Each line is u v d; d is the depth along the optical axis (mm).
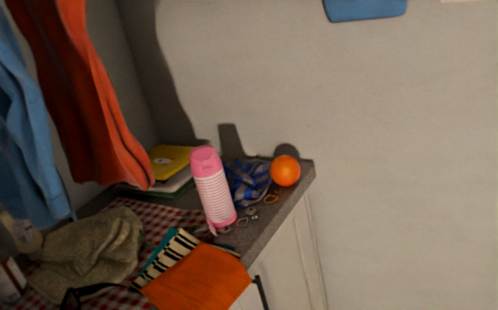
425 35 858
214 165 874
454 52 842
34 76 1050
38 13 765
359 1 845
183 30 1191
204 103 1288
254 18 1055
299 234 1140
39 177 623
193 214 1008
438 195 1026
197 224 965
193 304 717
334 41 976
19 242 930
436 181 1011
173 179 1140
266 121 1199
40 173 618
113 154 895
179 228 937
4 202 769
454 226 1042
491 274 1047
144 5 1220
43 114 594
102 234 940
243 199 988
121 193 1206
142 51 1317
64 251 923
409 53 896
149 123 1435
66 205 661
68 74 785
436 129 947
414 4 838
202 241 881
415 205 1076
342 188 1174
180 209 1044
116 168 917
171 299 741
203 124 1334
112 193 1219
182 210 1037
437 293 1176
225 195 909
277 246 1047
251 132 1248
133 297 773
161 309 725
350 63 982
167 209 1058
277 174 996
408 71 918
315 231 1310
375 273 1265
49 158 615
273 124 1191
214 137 1337
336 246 1295
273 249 1029
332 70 1016
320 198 1234
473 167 941
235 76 1177
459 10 795
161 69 1312
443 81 885
